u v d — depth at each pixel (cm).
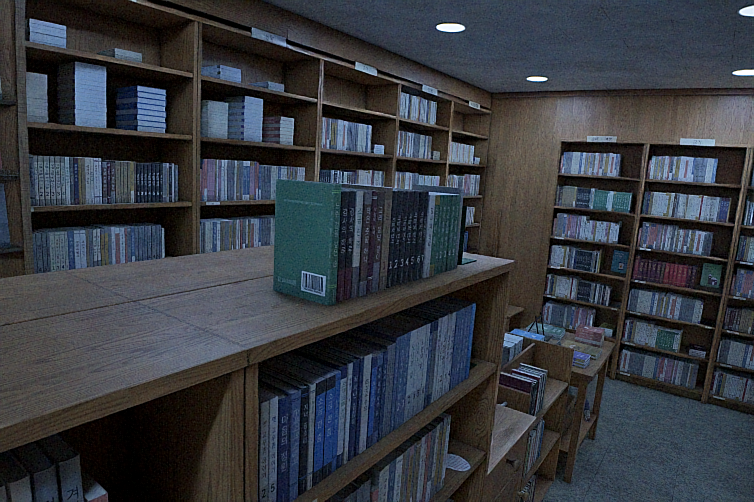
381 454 92.6
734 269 415.5
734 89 400.7
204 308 74.7
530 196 519.7
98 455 73.8
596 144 473.2
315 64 313.0
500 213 533.3
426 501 118.7
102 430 73.9
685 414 393.5
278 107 330.2
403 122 413.2
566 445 302.9
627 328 449.1
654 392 434.3
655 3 230.7
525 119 514.1
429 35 321.1
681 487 294.8
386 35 327.9
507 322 499.2
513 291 542.0
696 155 424.0
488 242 553.7
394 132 391.4
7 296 73.6
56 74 218.1
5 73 138.8
